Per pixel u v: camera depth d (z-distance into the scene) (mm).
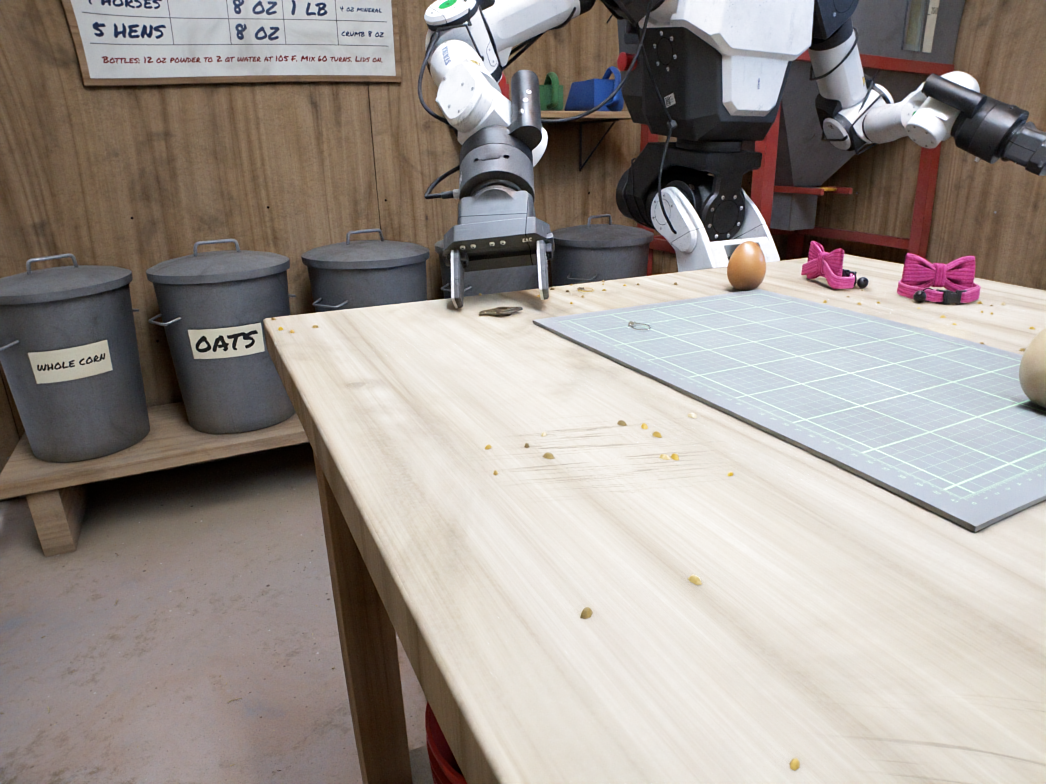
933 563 277
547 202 2606
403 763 891
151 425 2043
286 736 1232
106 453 1833
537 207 2594
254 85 2055
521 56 2390
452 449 393
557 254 2416
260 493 2132
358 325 680
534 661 230
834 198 3005
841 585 265
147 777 1137
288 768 1163
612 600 260
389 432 419
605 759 192
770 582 269
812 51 1272
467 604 259
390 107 2252
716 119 1114
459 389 492
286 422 2048
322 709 1296
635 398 468
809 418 418
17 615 1555
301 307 2323
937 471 347
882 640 234
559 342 609
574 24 2438
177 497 2114
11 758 1187
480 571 279
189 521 1974
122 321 1812
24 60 1790
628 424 424
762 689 215
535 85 802
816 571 275
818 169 2472
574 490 343
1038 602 249
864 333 604
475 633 243
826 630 241
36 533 1906
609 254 2325
